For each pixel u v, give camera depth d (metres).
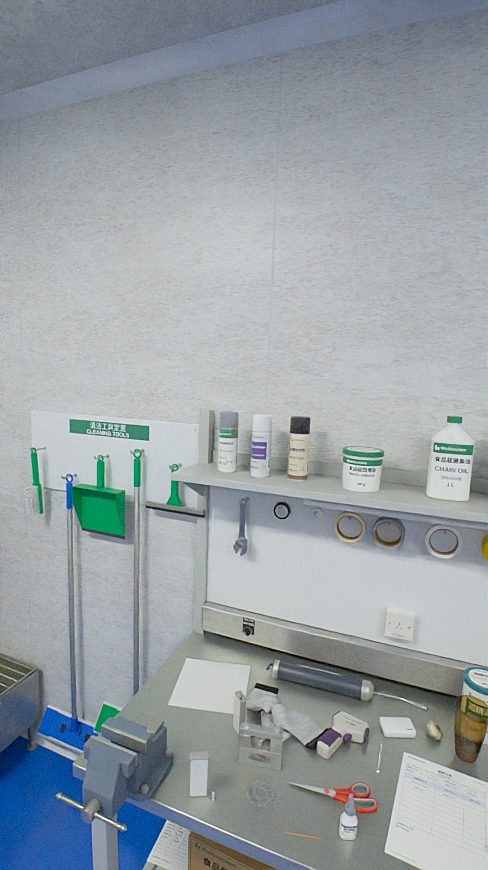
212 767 1.098
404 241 1.311
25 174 1.810
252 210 1.472
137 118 1.592
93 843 1.147
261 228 1.467
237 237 1.502
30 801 1.823
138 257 1.653
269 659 1.544
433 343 1.312
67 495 1.828
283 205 1.432
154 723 1.113
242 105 1.445
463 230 1.250
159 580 1.779
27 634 2.107
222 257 1.530
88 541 1.896
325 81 1.341
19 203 1.837
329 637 1.474
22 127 1.791
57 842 1.662
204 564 1.643
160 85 1.545
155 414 1.700
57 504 1.939
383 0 1.227
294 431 1.357
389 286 1.340
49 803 1.819
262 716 1.265
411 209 1.294
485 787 1.058
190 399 1.636
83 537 1.904
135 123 1.597
